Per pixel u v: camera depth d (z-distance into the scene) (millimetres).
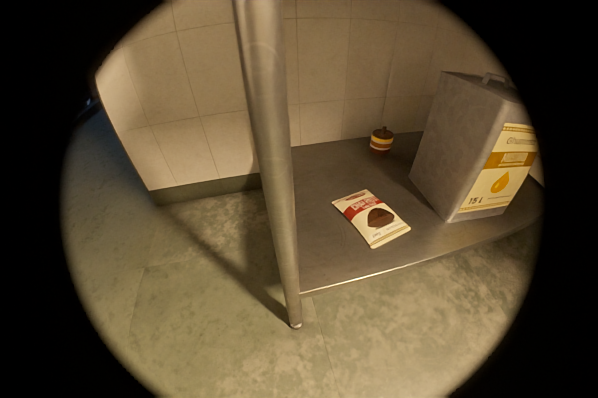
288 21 651
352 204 589
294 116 882
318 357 539
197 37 619
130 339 554
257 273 734
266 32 140
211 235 865
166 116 757
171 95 715
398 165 784
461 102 455
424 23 725
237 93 771
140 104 703
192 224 913
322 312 630
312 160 825
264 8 130
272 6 131
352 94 873
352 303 647
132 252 802
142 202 1034
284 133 200
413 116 1009
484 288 647
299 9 633
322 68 779
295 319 525
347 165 792
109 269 738
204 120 805
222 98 769
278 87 170
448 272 705
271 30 141
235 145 905
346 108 910
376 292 670
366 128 998
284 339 576
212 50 657
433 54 818
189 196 1018
